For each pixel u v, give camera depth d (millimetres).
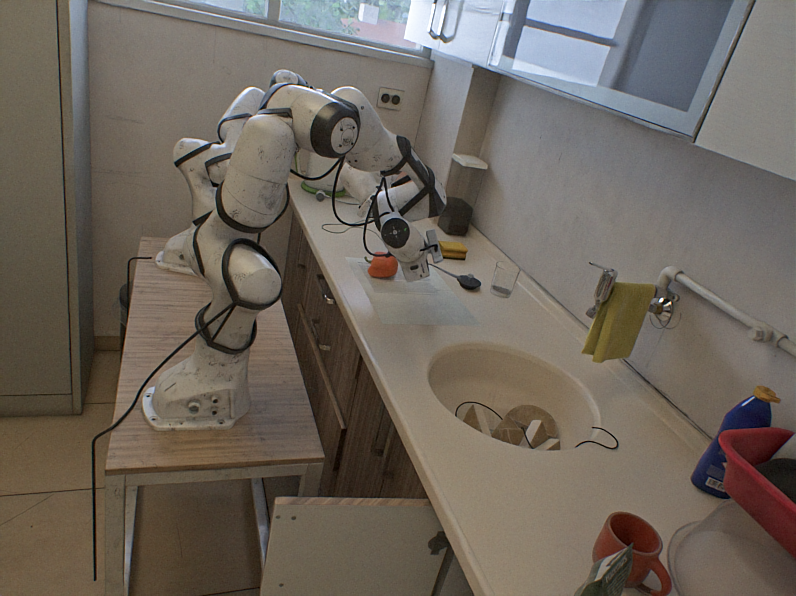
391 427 1349
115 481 1107
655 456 1292
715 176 1347
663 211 1482
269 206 1106
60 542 1788
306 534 1055
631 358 1564
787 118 918
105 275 2507
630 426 1377
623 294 1384
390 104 2527
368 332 1509
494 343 1603
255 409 1325
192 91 2273
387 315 1613
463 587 1228
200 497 2044
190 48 2202
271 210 1115
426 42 2208
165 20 2135
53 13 1654
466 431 1229
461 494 1062
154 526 1904
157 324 1544
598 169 1708
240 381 1259
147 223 2458
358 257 1931
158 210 2446
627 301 1406
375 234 2156
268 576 1088
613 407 1436
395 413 1243
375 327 1540
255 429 1267
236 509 2031
